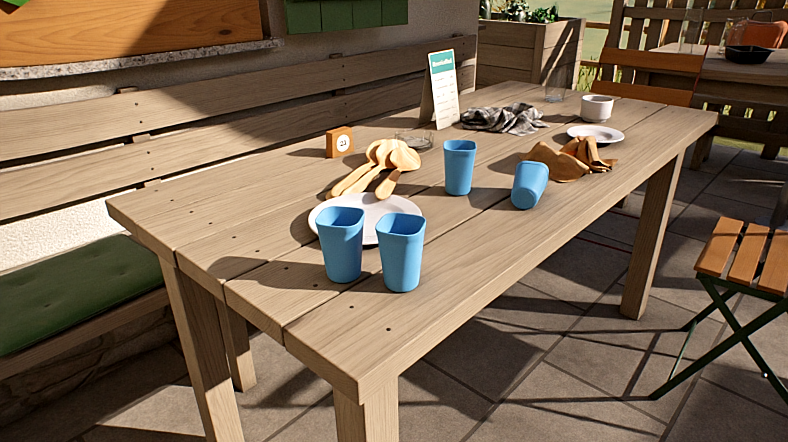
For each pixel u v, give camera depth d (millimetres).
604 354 1685
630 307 1839
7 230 1317
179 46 1432
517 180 957
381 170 1141
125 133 1402
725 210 2643
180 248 833
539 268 2156
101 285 1189
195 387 1218
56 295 1158
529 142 1308
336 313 675
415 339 631
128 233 1537
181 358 1680
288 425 1434
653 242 1700
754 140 2995
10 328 1059
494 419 1449
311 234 872
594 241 2232
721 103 2933
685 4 3376
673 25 3462
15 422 1467
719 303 1301
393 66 2093
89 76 1344
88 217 1445
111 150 1391
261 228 893
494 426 1427
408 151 1192
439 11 2279
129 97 1382
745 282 1255
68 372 1531
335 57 1889
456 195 1008
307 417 1459
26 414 1488
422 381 1580
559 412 1470
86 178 1363
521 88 1860
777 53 2445
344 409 726
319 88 1846
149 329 1683
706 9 3288
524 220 914
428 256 804
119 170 1419
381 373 595
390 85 2115
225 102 1593
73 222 1420
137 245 1369
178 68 1507
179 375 1611
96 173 1378
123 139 1452
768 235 1508
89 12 1253
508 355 1682
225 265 785
